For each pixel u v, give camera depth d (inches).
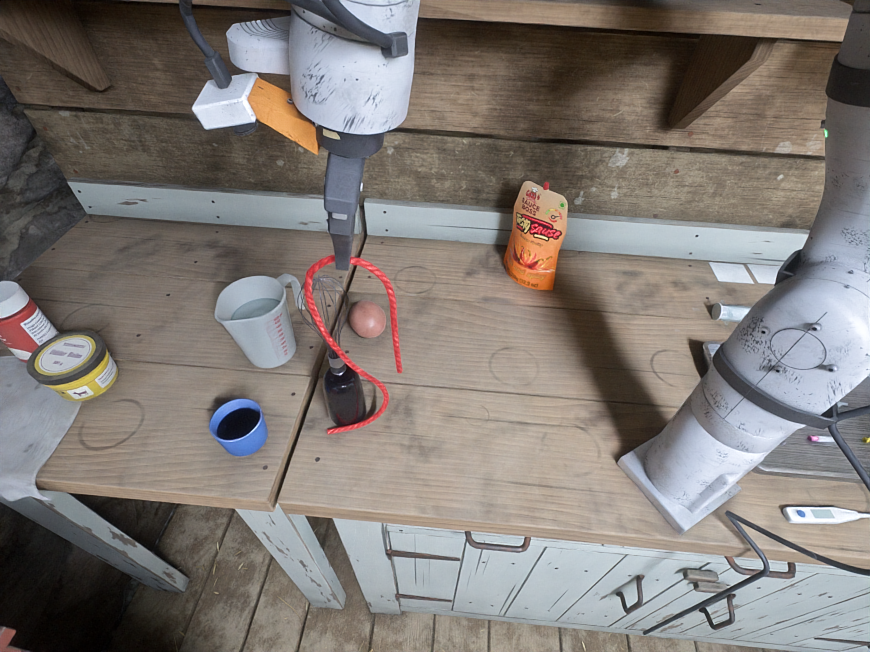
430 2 19.65
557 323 31.24
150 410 25.44
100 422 24.81
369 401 26.31
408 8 9.23
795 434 25.49
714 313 31.90
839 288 13.41
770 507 22.68
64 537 37.13
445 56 28.43
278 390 26.65
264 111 11.23
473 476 23.33
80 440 24.03
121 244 35.83
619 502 22.62
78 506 34.45
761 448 17.48
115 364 26.87
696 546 21.79
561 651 47.51
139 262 34.37
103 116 33.15
